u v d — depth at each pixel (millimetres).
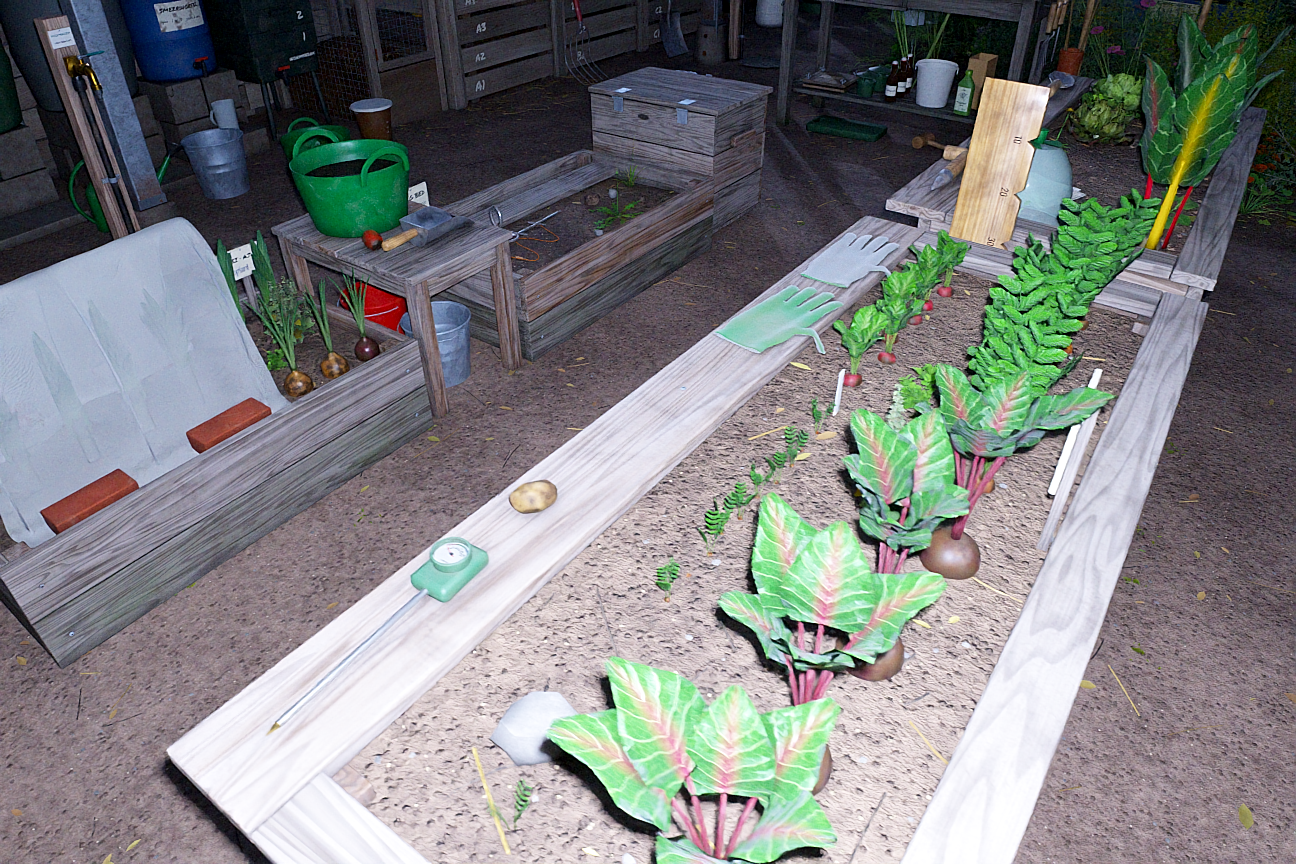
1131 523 954
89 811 1418
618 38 5865
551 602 933
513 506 964
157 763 1498
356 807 683
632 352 2658
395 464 2208
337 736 737
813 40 6418
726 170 3232
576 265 2623
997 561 978
